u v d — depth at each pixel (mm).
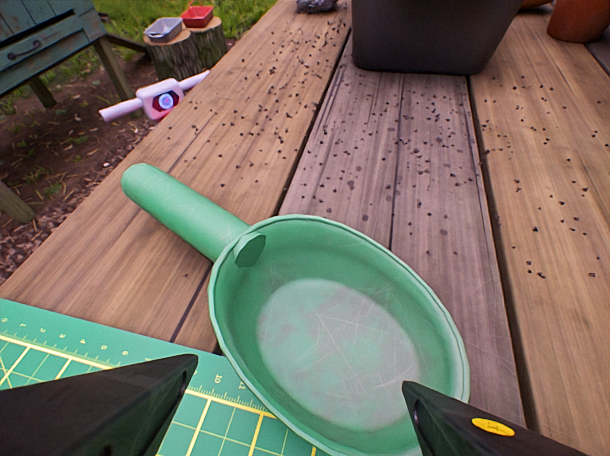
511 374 146
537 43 387
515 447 54
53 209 1421
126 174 184
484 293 173
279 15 481
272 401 108
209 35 2168
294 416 117
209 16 2194
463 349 131
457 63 324
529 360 150
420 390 83
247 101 315
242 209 218
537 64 351
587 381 143
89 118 1917
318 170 243
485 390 142
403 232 202
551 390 141
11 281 185
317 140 269
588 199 216
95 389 55
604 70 345
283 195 235
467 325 161
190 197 167
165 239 203
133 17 2901
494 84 324
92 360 151
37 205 1441
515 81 327
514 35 406
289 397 133
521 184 227
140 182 178
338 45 400
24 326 163
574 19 368
